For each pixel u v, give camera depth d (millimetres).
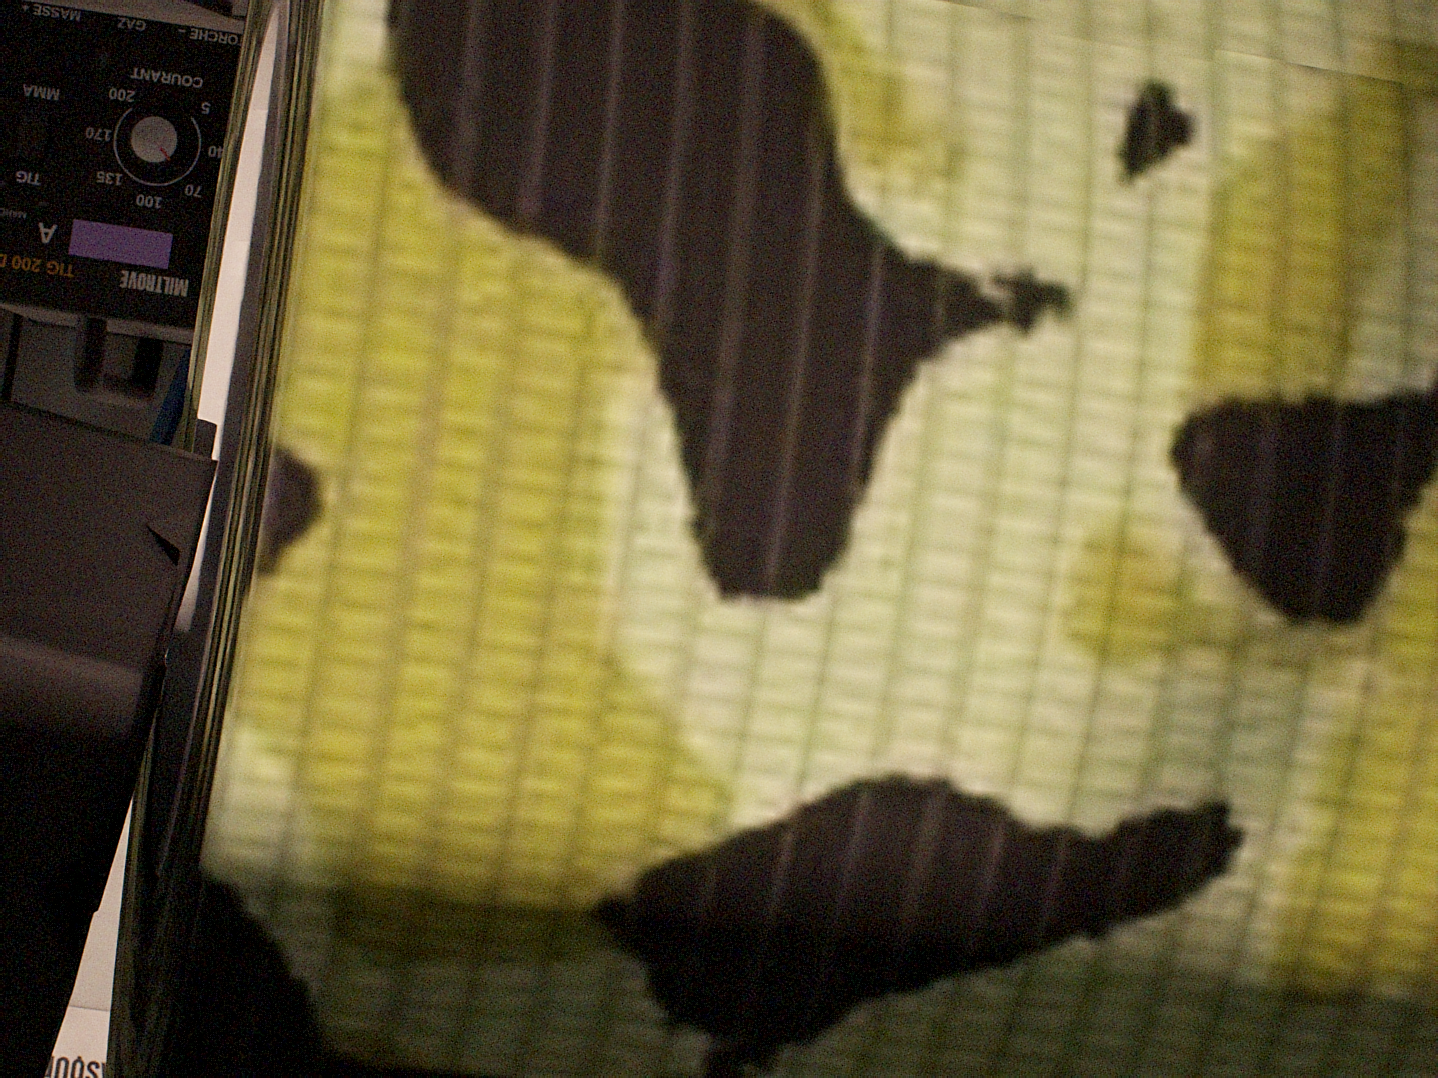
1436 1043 99
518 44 93
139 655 107
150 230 2463
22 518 112
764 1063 98
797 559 92
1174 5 99
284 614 90
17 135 2456
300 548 90
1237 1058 99
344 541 90
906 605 93
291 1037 96
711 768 93
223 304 130
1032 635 94
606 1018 96
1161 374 95
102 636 107
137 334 2847
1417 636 96
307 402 90
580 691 92
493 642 91
